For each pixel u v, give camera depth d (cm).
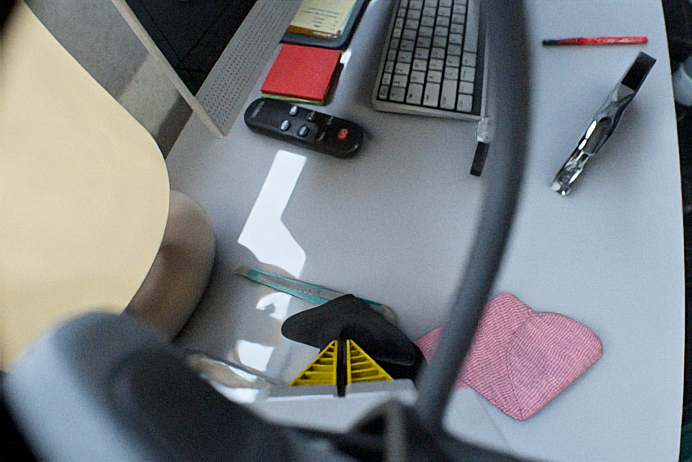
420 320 34.7
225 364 33.1
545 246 37.6
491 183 6.8
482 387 31.8
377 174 40.9
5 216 11.7
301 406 14.1
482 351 32.9
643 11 52.1
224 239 38.0
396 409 7.1
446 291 35.8
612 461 29.7
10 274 12.5
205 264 33.8
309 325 26.9
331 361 20.4
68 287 15.2
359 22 50.5
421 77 44.4
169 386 5.5
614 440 30.4
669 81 46.5
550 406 31.7
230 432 5.8
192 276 33.3
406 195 39.9
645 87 46.0
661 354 33.2
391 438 6.5
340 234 38.1
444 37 47.6
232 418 6.1
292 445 6.5
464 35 48.2
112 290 17.5
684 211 50.5
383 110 43.9
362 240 37.9
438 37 47.2
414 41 47.2
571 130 43.2
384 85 44.0
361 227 38.4
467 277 7.2
